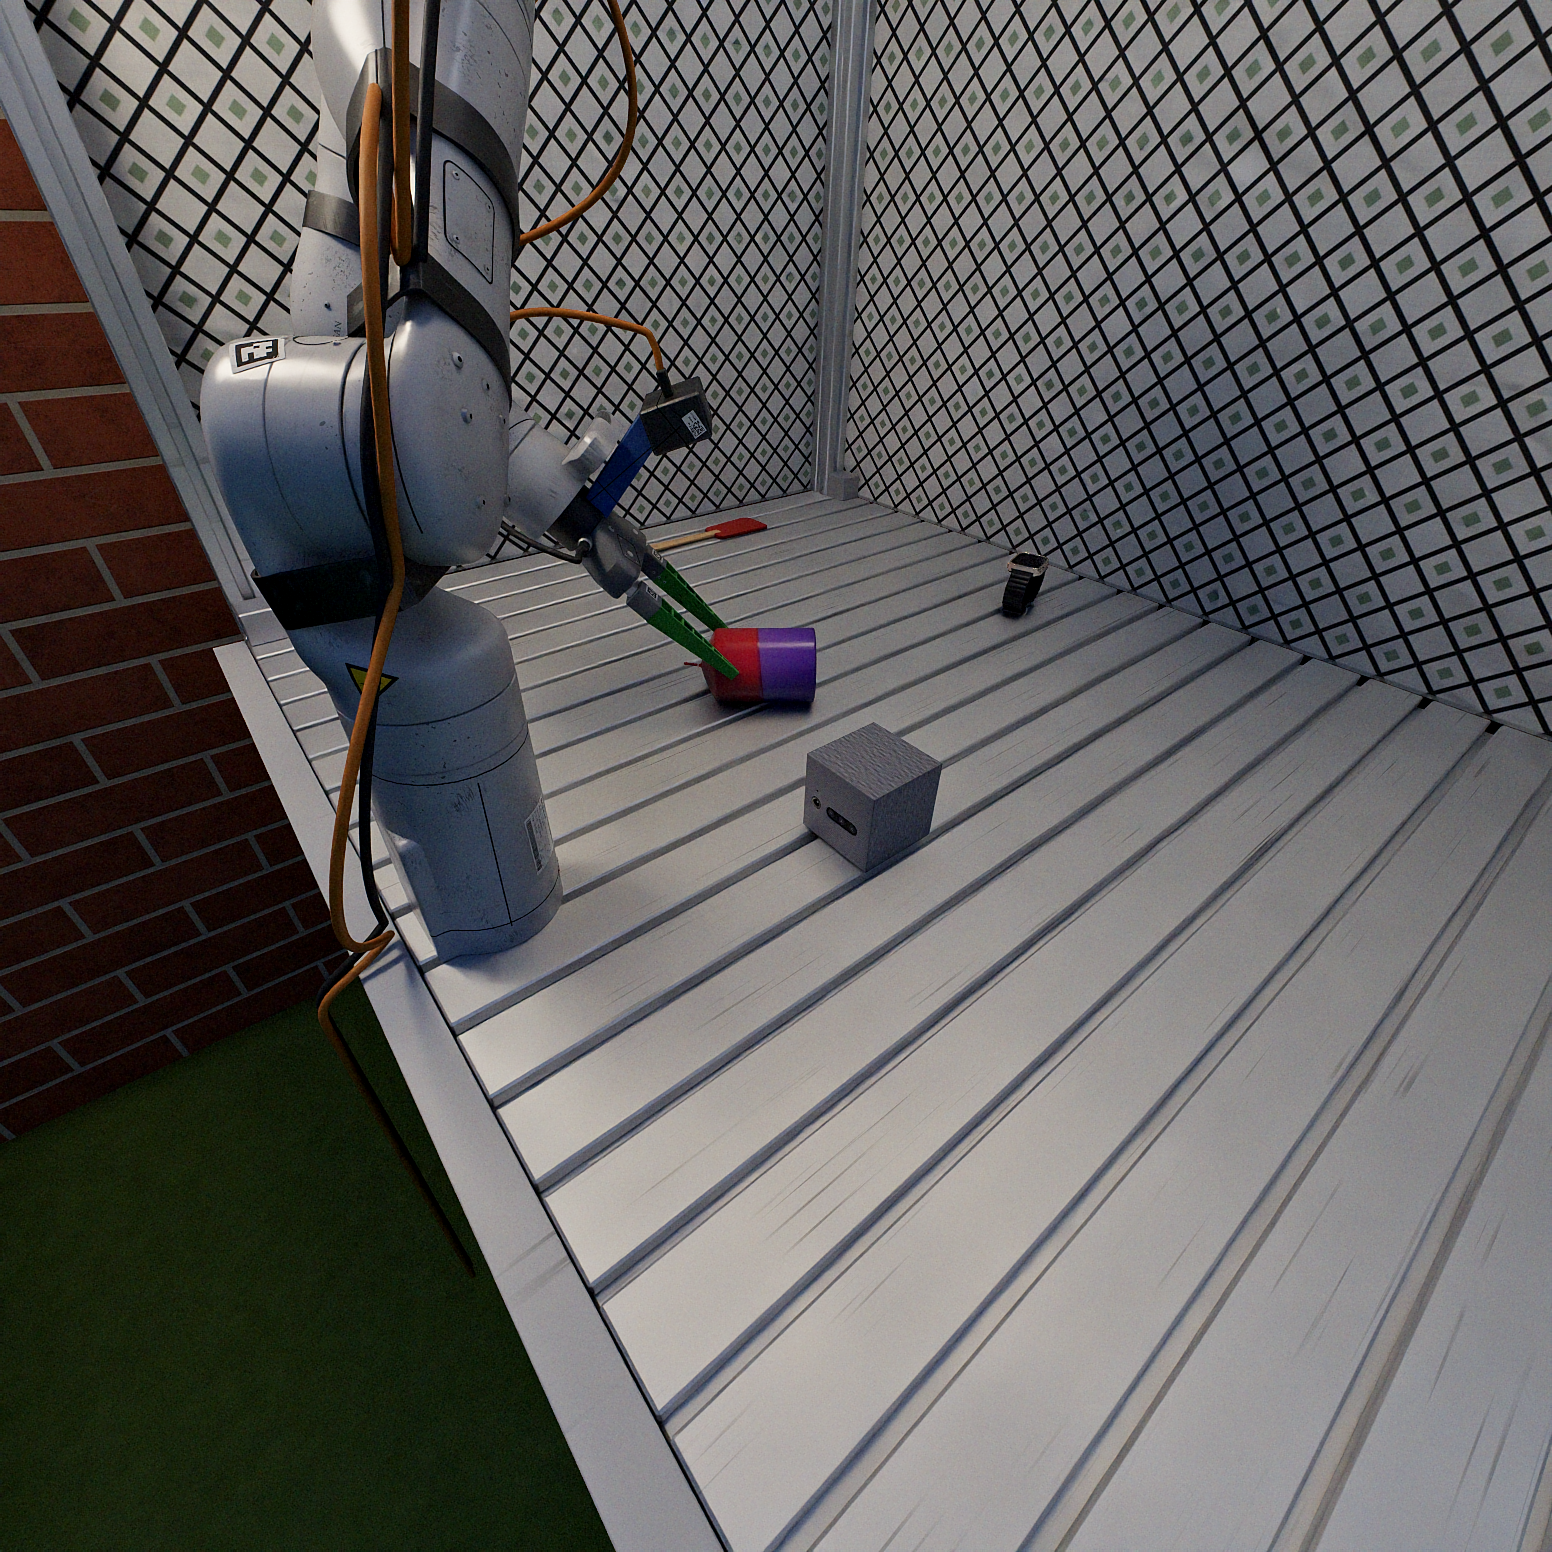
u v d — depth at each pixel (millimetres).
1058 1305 322
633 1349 307
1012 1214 351
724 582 946
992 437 1008
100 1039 1137
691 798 596
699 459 1107
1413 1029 435
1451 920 520
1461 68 578
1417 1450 285
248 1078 1210
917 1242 341
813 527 1118
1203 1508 272
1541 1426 292
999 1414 292
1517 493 640
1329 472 736
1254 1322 318
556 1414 292
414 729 366
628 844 552
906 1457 281
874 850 522
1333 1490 279
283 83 661
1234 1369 305
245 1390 892
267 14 636
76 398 795
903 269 1019
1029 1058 416
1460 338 633
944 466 1086
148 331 655
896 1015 437
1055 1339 312
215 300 700
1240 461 792
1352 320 682
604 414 586
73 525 841
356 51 306
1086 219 821
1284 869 541
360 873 527
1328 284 685
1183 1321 328
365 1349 925
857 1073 408
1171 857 550
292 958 1275
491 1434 863
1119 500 907
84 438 813
